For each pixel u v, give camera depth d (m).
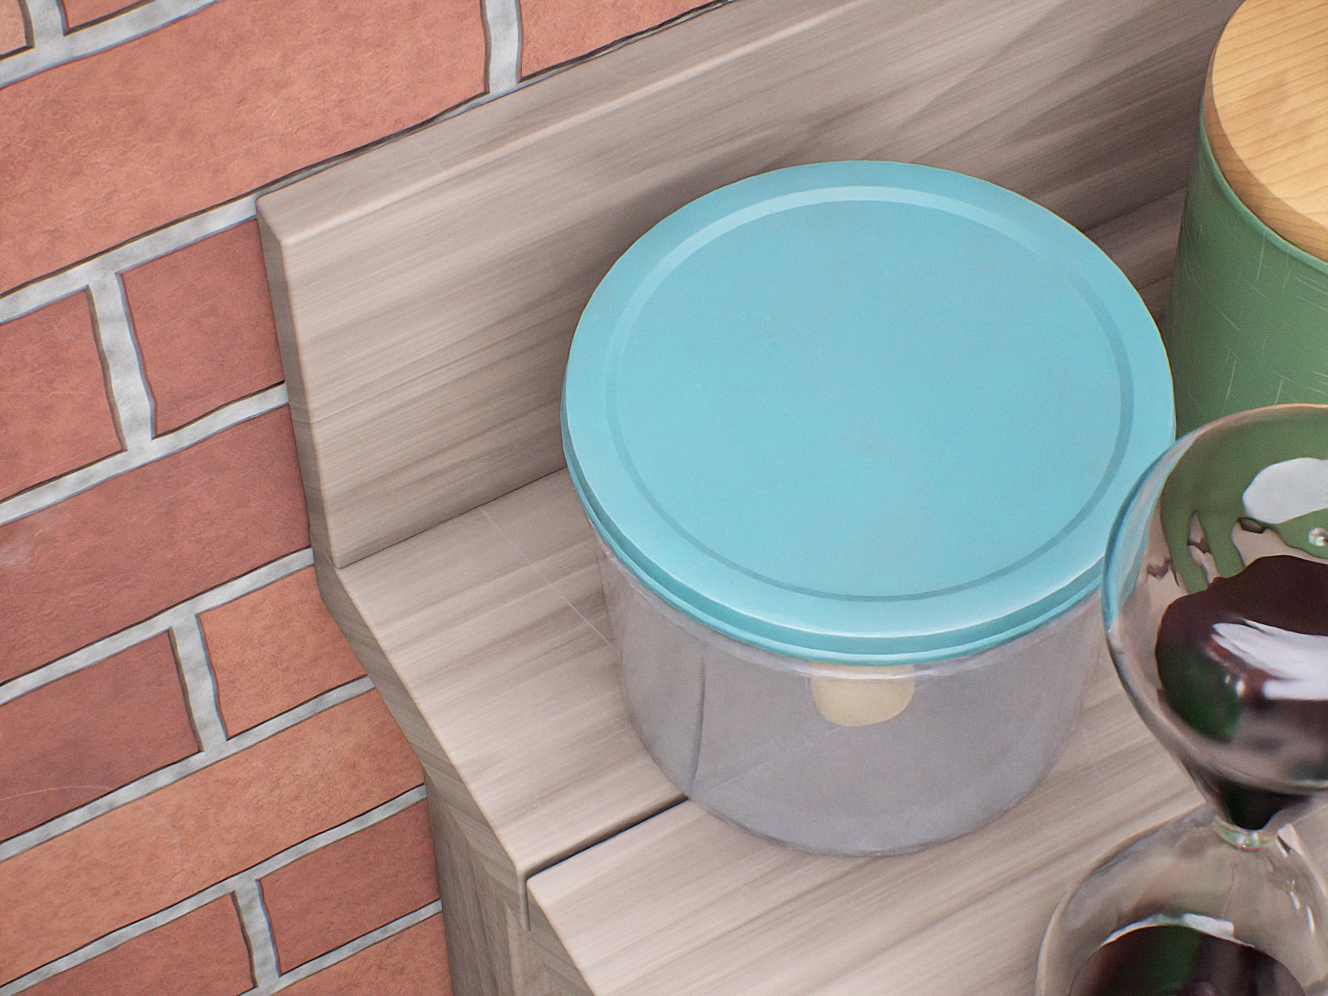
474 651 0.888
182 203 0.795
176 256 0.808
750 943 0.834
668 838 0.853
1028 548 0.762
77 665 0.911
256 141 0.792
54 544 0.866
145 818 0.985
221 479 0.882
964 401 0.788
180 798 0.987
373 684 0.995
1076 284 0.809
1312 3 0.831
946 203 0.824
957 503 0.770
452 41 0.802
